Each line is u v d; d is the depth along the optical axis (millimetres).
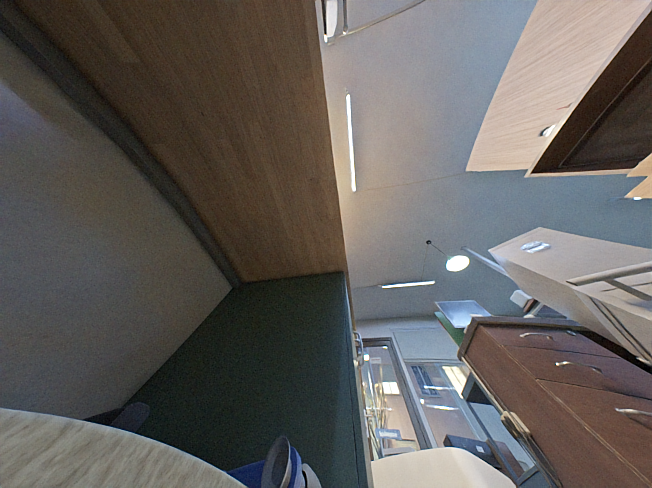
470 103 1953
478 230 2774
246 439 360
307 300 655
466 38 1743
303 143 517
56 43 458
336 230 680
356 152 2175
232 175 571
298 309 621
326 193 599
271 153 533
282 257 758
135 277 500
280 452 150
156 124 510
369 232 2813
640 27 831
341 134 2073
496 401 1263
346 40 1715
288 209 633
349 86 1827
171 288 574
